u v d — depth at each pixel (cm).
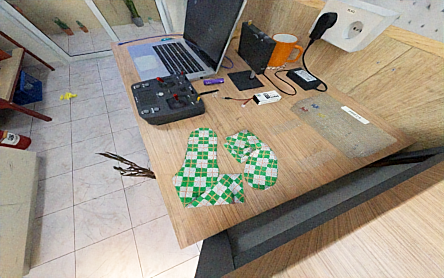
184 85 36.2
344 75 39.8
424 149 32.3
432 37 25.2
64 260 73.1
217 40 39.2
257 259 15.6
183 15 161.1
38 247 75.8
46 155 104.4
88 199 88.7
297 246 15.2
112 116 124.9
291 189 27.1
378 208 16.5
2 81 106.4
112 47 55.0
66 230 80.0
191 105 32.4
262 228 28.8
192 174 28.1
